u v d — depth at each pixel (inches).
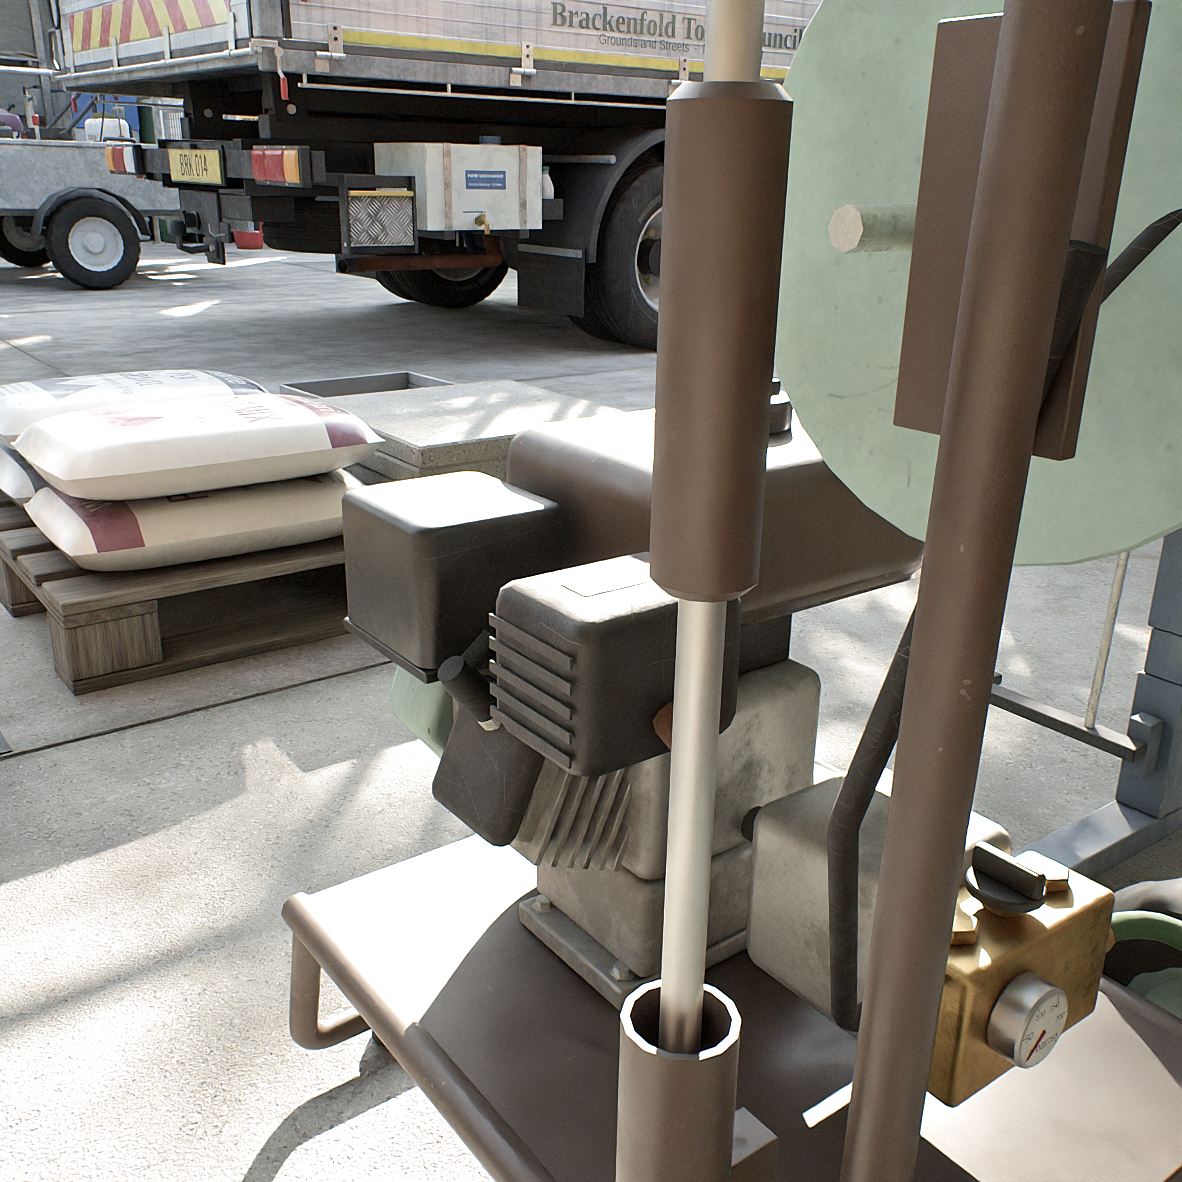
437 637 27.05
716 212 12.00
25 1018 39.01
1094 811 48.93
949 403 12.38
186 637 68.09
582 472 28.53
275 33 133.58
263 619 70.97
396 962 31.50
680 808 14.80
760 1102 27.06
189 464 63.16
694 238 12.17
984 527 12.46
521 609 23.05
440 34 145.28
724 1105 16.00
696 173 11.96
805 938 26.40
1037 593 80.07
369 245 150.35
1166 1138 26.43
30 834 49.45
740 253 12.12
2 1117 35.07
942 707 13.23
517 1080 27.55
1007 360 11.83
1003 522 12.44
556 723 22.59
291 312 221.25
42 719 59.49
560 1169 25.17
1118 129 12.37
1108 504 17.43
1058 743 58.99
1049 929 23.89
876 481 20.84
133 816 50.87
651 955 29.54
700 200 12.01
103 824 50.24
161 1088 36.15
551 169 178.01
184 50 151.33
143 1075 36.65
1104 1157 25.87
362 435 69.42
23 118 384.22
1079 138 11.20
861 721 60.87
